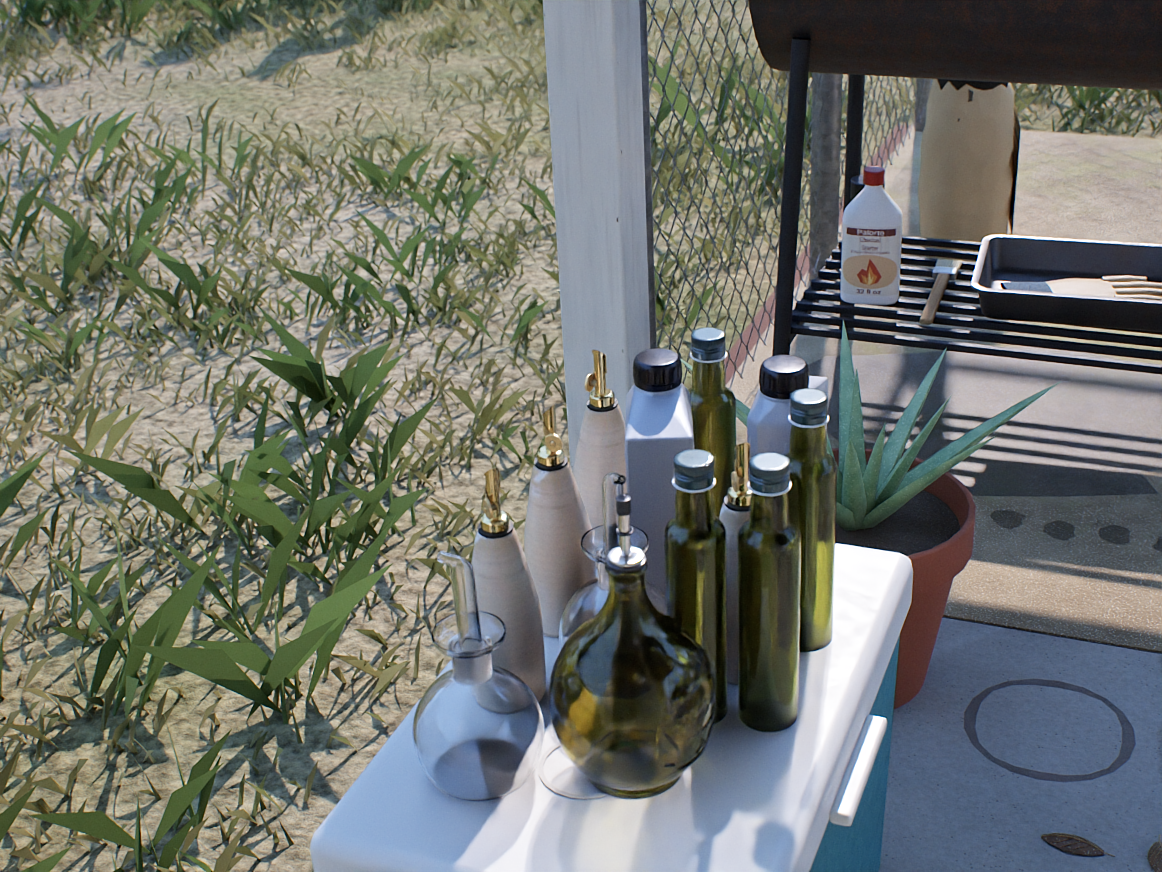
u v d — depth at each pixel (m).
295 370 2.687
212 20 5.535
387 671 2.039
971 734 1.897
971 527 1.852
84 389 2.892
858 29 2.242
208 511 2.481
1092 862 1.696
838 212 3.126
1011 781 1.818
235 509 2.346
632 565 1.176
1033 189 3.625
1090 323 2.399
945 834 1.745
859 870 1.554
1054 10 2.113
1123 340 2.373
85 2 5.849
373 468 2.594
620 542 1.178
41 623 2.244
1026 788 1.807
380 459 2.565
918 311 3.032
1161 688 1.959
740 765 1.279
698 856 1.187
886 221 2.452
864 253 2.482
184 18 5.802
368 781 1.283
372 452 2.509
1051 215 3.467
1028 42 2.170
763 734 1.313
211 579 2.197
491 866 1.188
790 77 2.304
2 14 5.800
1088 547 2.253
